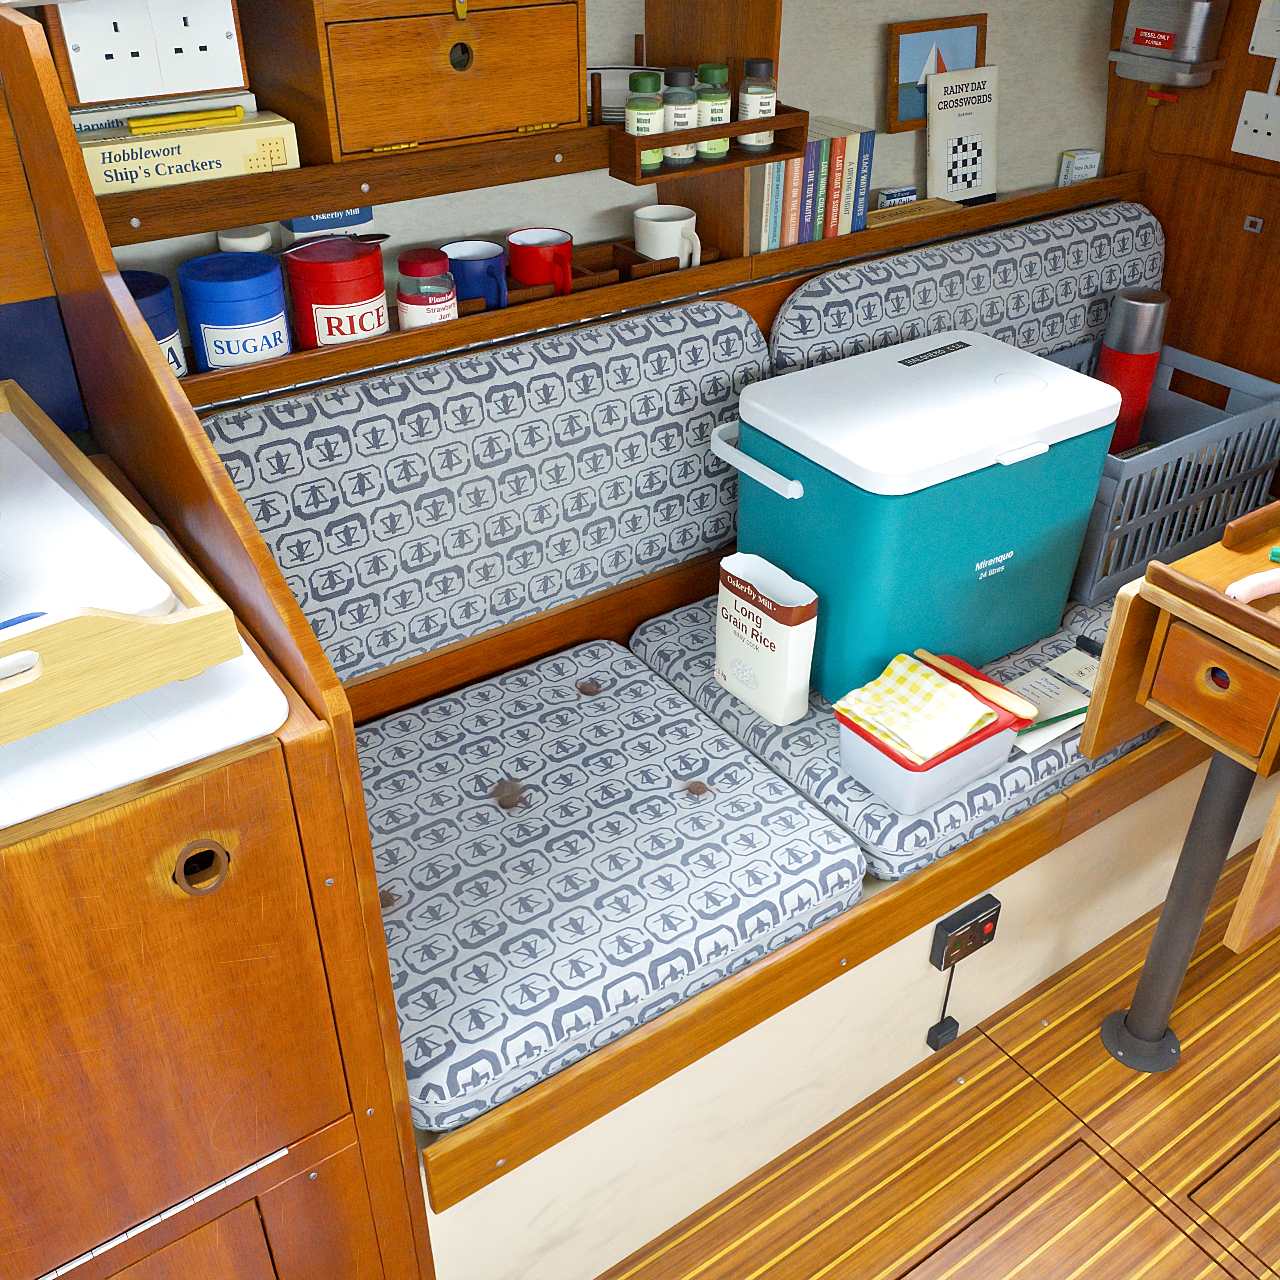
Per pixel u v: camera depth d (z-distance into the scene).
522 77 1.347
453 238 1.672
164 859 0.807
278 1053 0.949
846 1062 1.516
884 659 1.489
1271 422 1.859
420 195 1.328
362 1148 1.059
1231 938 1.339
